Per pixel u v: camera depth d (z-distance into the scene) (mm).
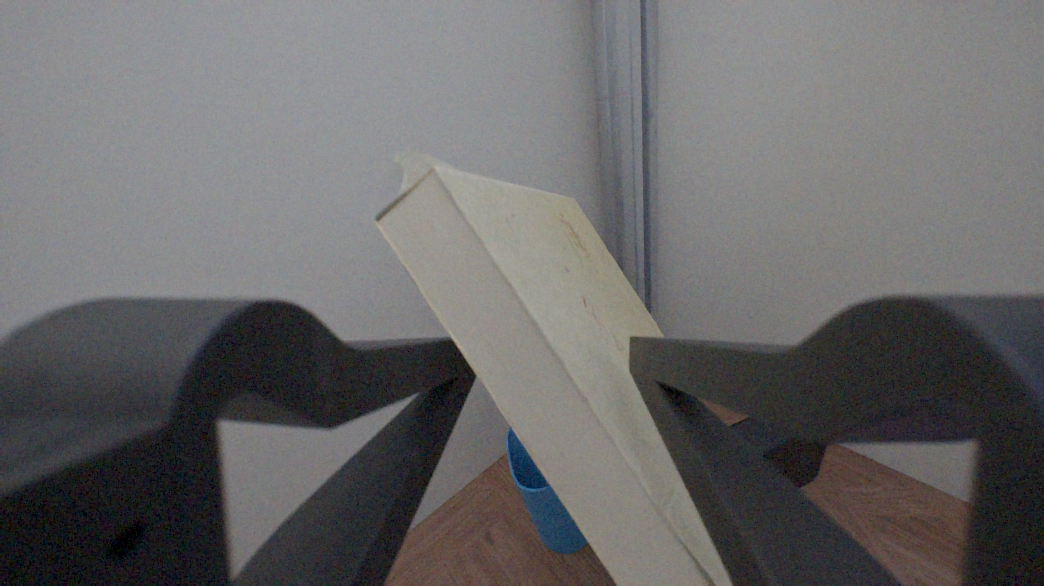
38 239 146
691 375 63
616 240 371
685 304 381
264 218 191
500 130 268
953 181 204
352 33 195
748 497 54
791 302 297
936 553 238
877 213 234
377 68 207
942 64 191
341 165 207
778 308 308
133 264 165
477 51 242
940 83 194
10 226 141
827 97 231
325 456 246
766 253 297
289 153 191
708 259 340
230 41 166
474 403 322
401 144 226
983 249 206
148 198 163
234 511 218
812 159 249
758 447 248
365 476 61
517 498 321
